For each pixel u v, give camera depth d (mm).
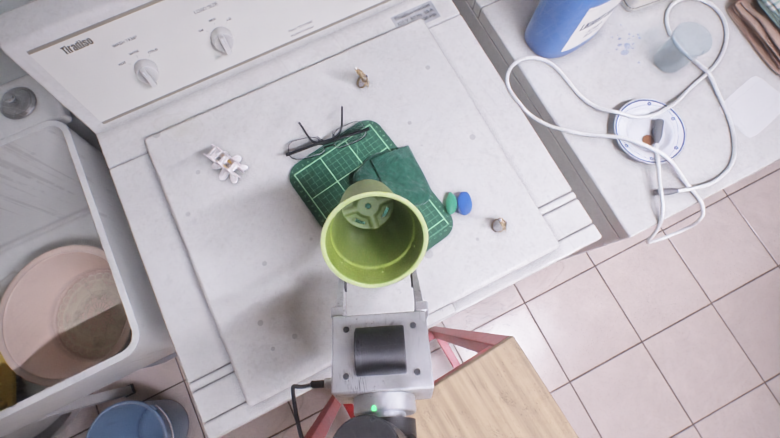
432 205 652
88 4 574
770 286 1548
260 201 660
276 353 606
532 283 1557
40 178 887
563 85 729
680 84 728
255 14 670
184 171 672
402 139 682
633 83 729
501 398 571
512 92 721
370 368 388
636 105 704
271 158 676
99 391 1481
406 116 692
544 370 1486
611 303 1538
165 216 680
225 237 647
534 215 651
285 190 663
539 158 698
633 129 703
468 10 813
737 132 706
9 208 923
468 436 560
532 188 686
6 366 933
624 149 684
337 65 715
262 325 615
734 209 1617
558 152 747
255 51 720
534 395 572
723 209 1617
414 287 464
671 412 1451
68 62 607
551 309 1535
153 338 743
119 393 1394
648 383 1473
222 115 694
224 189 665
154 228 675
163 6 603
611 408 1455
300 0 684
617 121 696
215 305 623
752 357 1491
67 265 958
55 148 835
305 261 637
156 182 694
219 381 621
